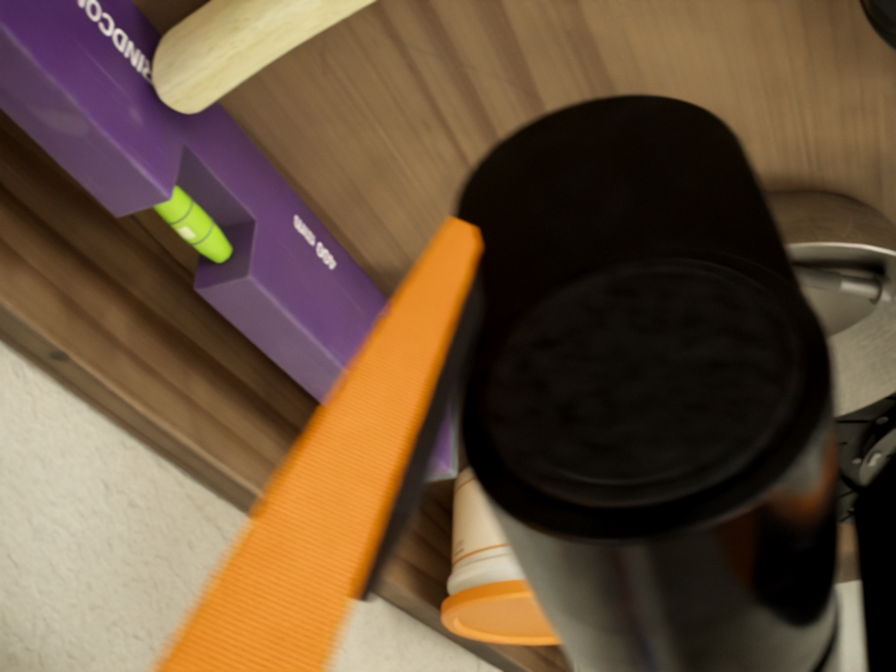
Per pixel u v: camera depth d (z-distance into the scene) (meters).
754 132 0.342
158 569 0.397
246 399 0.445
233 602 0.051
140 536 0.391
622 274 0.074
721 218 0.078
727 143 0.084
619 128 0.090
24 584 0.323
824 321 0.441
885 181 0.361
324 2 0.248
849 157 0.351
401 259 0.413
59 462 0.354
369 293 0.420
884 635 0.077
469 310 0.078
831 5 0.289
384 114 0.340
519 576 0.526
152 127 0.294
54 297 0.335
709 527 0.058
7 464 0.328
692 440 0.062
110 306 0.364
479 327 0.078
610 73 0.321
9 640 0.310
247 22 0.262
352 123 0.344
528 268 0.081
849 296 0.423
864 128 0.337
